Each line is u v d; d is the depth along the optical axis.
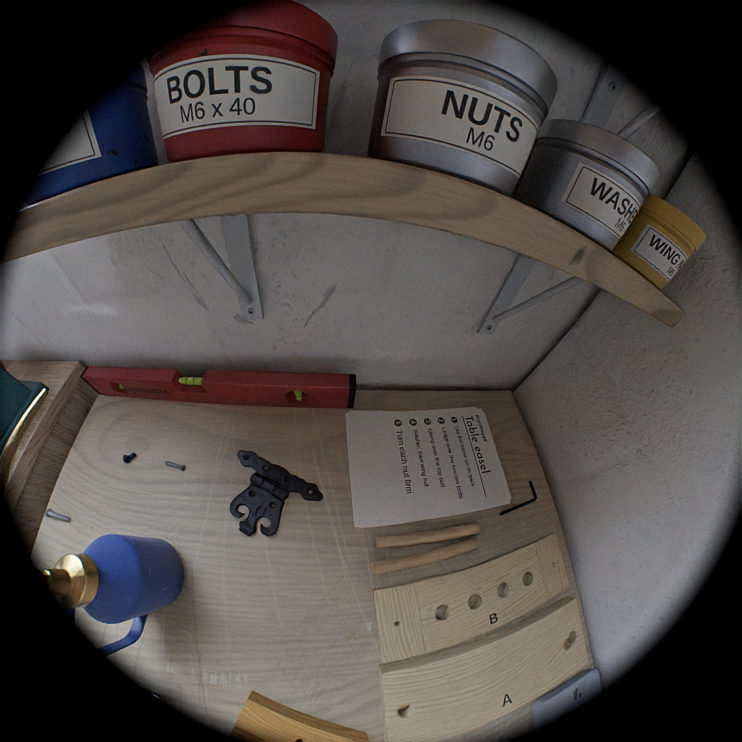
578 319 0.269
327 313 0.246
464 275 0.215
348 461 0.270
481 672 0.115
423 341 0.294
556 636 0.132
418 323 0.271
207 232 0.154
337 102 0.096
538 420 0.342
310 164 0.051
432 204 0.064
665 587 0.092
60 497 0.135
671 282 0.131
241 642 0.122
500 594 0.182
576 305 0.252
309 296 0.228
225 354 0.277
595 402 0.238
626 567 0.141
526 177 0.102
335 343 0.283
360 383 0.351
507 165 0.065
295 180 0.054
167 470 0.211
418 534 0.215
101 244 0.126
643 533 0.138
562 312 0.260
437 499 0.252
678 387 0.131
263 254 0.182
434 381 0.368
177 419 0.254
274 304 0.228
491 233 0.072
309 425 0.291
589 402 0.247
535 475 0.287
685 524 0.099
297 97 0.051
